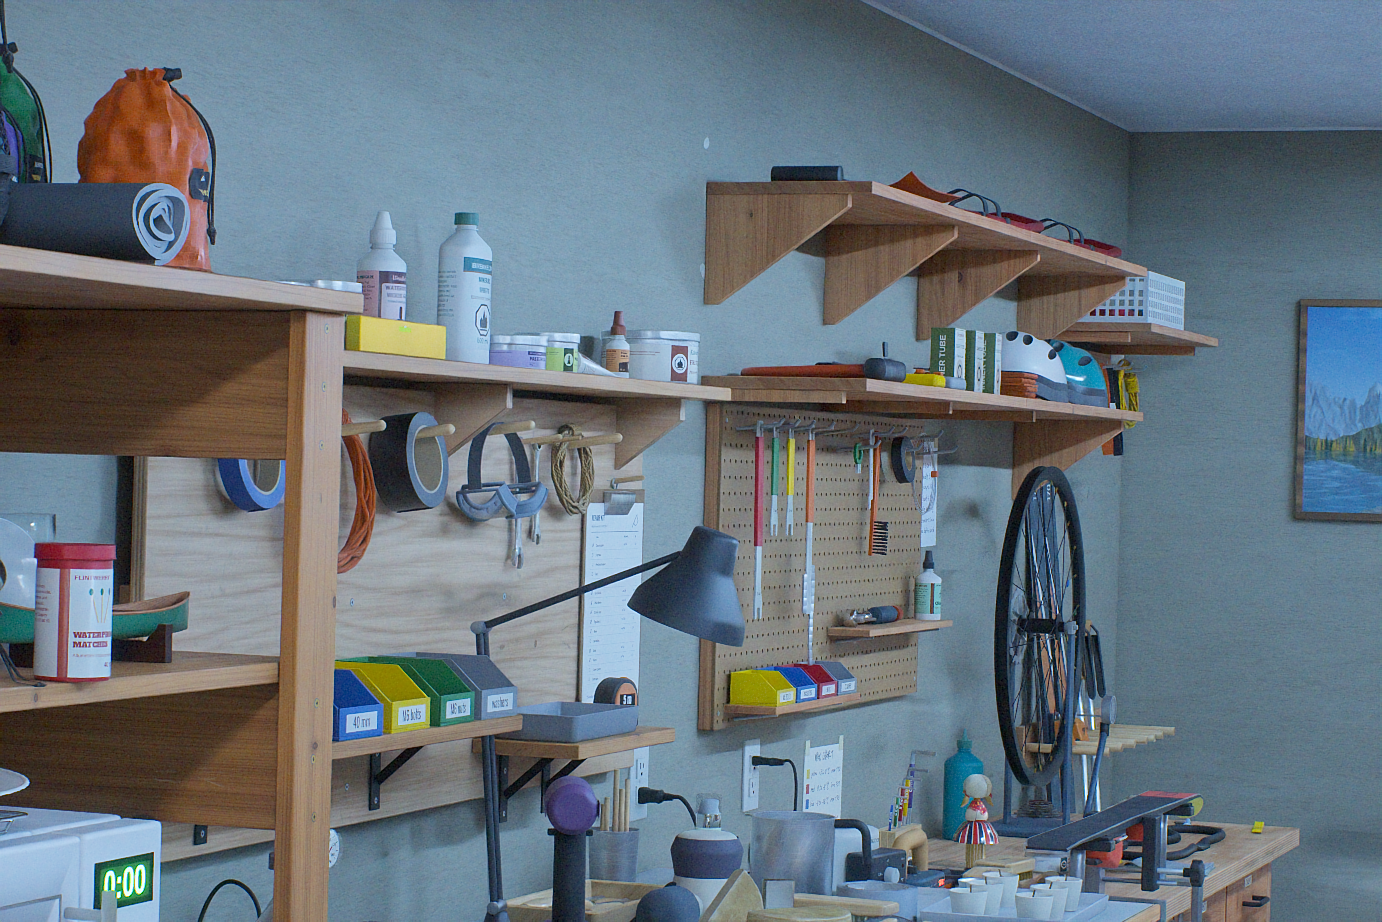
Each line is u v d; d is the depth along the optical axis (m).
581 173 4.485
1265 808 7.507
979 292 5.984
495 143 4.209
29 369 2.969
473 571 4.085
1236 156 7.555
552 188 4.390
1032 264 5.953
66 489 3.243
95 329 2.945
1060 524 7.102
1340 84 6.678
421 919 4.056
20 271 2.376
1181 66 6.472
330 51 3.762
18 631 2.598
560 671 4.359
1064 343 6.405
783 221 4.908
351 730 3.442
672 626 3.823
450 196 4.083
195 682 2.704
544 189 4.364
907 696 6.032
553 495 4.321
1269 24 5.843
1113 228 7.509
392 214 3.928
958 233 5.602
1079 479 7.256
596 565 4.453
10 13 3.123
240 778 2.884
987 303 6.489
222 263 3.533
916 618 5.890
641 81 4.688
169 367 2.916
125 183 2.590
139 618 2.741
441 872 4.108
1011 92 6.624
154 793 2.915
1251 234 7.540
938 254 6.013
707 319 4.972
